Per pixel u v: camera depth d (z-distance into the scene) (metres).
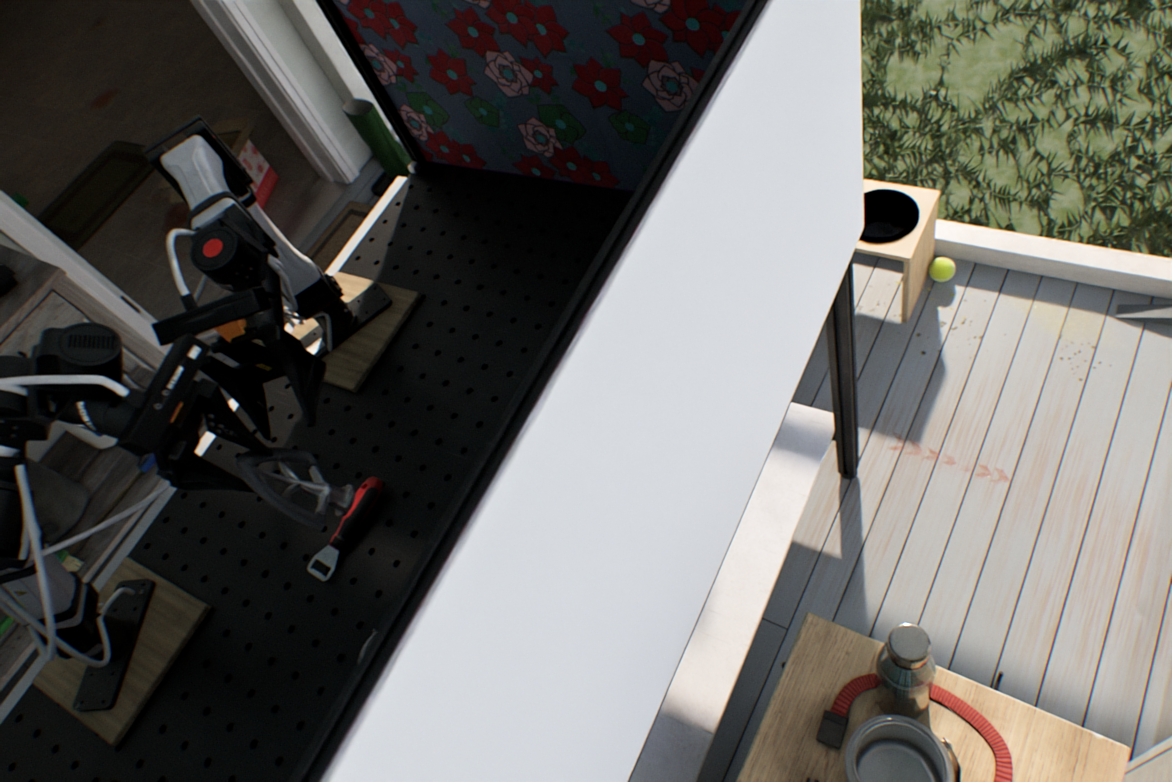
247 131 3.153
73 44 4.828
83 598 1.133
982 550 1.781
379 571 1.199
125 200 3.659
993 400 1.961
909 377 2.060
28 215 2.440
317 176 3.316
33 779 1.181
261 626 1.206
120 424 0.816
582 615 0.711
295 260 1.306
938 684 1.108
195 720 1.152
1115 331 1.968
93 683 1.208
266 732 1.110
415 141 1.672
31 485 2.162
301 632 1.180
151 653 1.220
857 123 1.097
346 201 3.164
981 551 1.780
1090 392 1.904
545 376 0.576
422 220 1.614
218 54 4.198
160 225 3.463
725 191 0.752
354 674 0.493
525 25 1.254
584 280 0.615
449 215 1.598
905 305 2.088
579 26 1.205
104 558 2.208
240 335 0.901
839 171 1.078
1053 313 2.040
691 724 1.539
